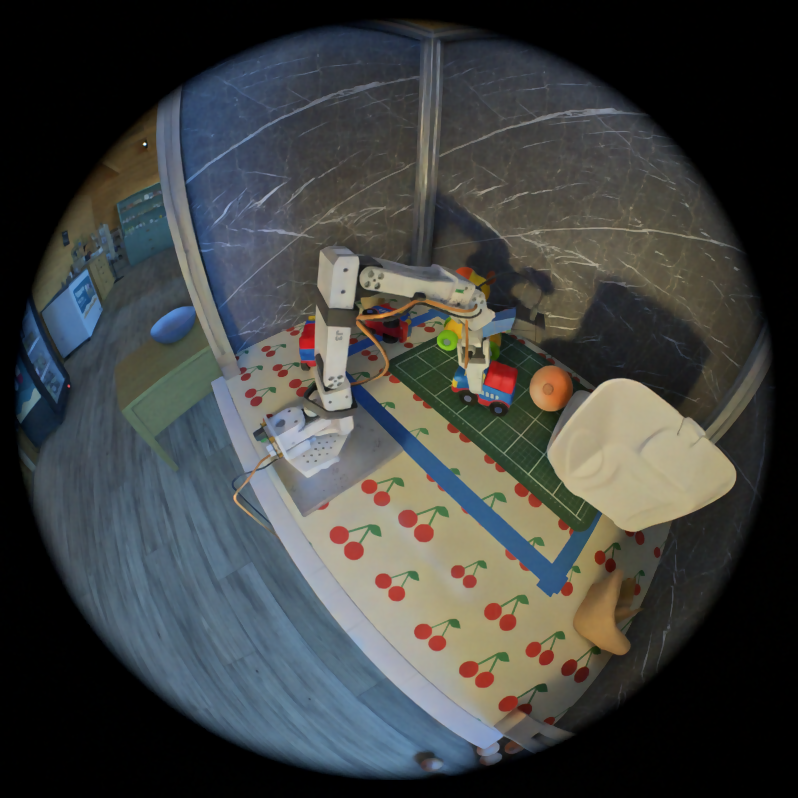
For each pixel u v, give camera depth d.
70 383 1.403
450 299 0.286
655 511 0.170
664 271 0.280
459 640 0.226
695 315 0.260
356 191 0.493
